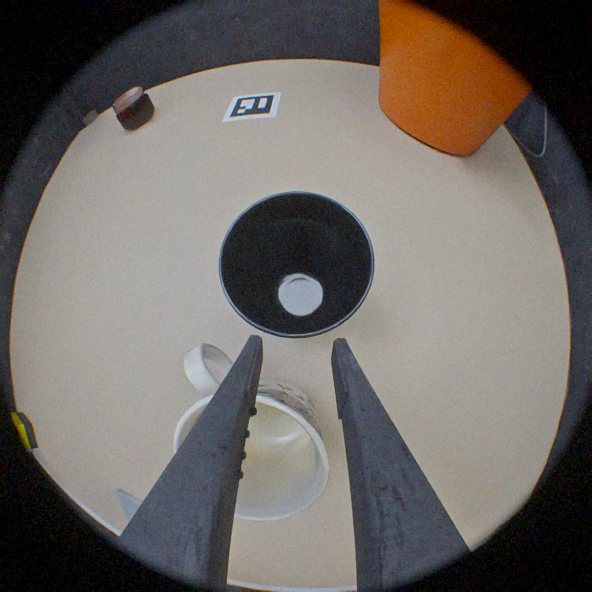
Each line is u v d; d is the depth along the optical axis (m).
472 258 0.221
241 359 0.078
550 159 0.184
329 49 0.308
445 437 0.180
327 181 0.247
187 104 0.308
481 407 0.184
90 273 0.239
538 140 0.197
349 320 0.213
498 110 0.134
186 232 0.241
